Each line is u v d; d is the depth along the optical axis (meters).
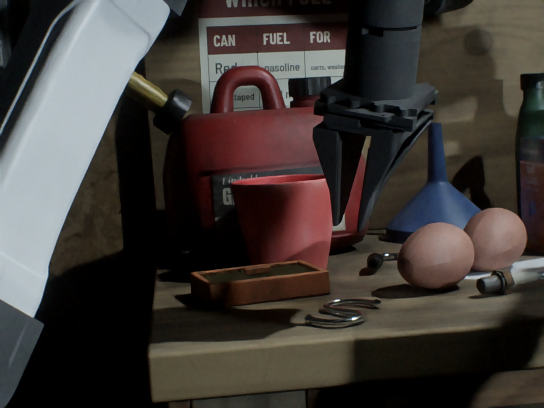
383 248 1.253
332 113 0.841
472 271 1.061
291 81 1.261
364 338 0.828
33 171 0.571
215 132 1.193
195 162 1.186
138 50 0.618
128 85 1.217
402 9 0.819
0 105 0.583
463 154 1.414
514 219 1.051
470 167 1.416
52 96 0.579
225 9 1.368
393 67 0.834
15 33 1.379
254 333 0.860
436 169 1.304
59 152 0.583
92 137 0.599
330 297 0.985
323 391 0.850
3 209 0.555
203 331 0.880
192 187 1.184
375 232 1.391
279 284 0.983
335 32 1.383
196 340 0.849
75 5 0.593
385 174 0.861
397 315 0.890
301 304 0.962
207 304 0.979
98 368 1.429
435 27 1.395
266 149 1.198
